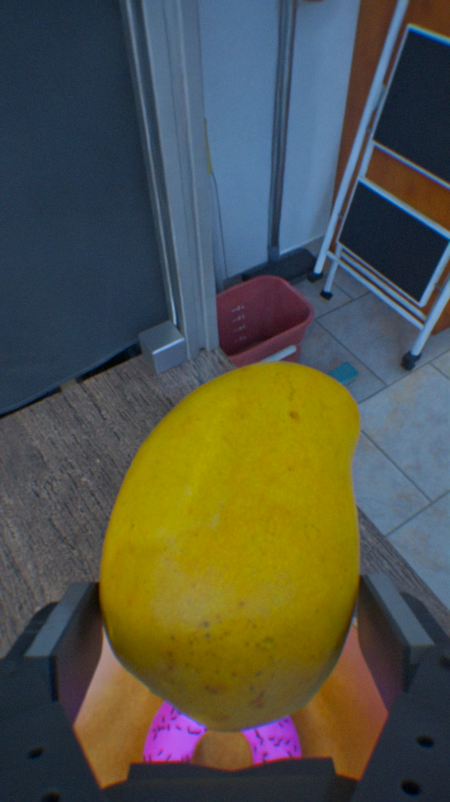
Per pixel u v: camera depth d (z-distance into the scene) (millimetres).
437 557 1225
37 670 100
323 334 1674
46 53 370
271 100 1386
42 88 381
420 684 93
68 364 564
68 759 71
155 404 558
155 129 395
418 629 113
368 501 1316
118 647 125
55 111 398
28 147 398
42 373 550
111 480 503
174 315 568
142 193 486
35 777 68
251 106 1365
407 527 1272
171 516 125
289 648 117
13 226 428
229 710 116
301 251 1788
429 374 1564
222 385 155
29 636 121
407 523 1278
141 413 551
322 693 365
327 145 1601
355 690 336
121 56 398
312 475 136
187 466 133
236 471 131
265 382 155
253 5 1191
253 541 121
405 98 1236
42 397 1290
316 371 169
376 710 320
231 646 114
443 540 1249
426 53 1161
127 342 605
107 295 542
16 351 511
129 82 413
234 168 1467
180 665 115
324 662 122
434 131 1202
